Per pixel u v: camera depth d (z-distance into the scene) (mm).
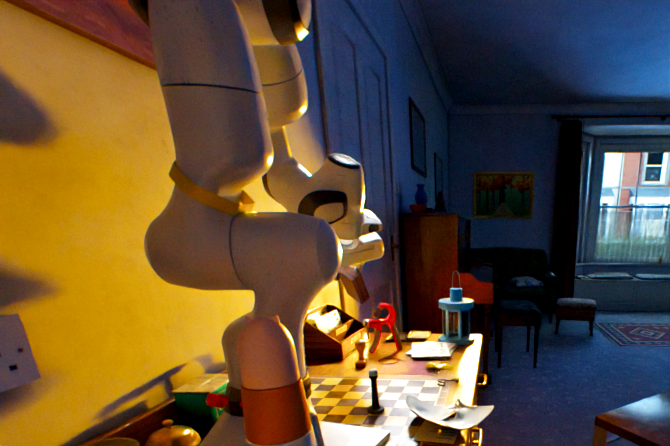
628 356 3867
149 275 777
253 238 548
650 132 5499
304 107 726
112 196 698
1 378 521
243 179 540
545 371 3451
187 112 479
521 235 5621
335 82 1660
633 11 2899
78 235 644
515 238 5638
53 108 603
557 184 5252
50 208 602
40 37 584
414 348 1345
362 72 1959
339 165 878
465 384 1071
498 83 4357
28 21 569
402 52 2744
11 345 530
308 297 607
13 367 538
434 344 1392
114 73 697
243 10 514
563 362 3685
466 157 5355
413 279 2833
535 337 3448
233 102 488
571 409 2725
